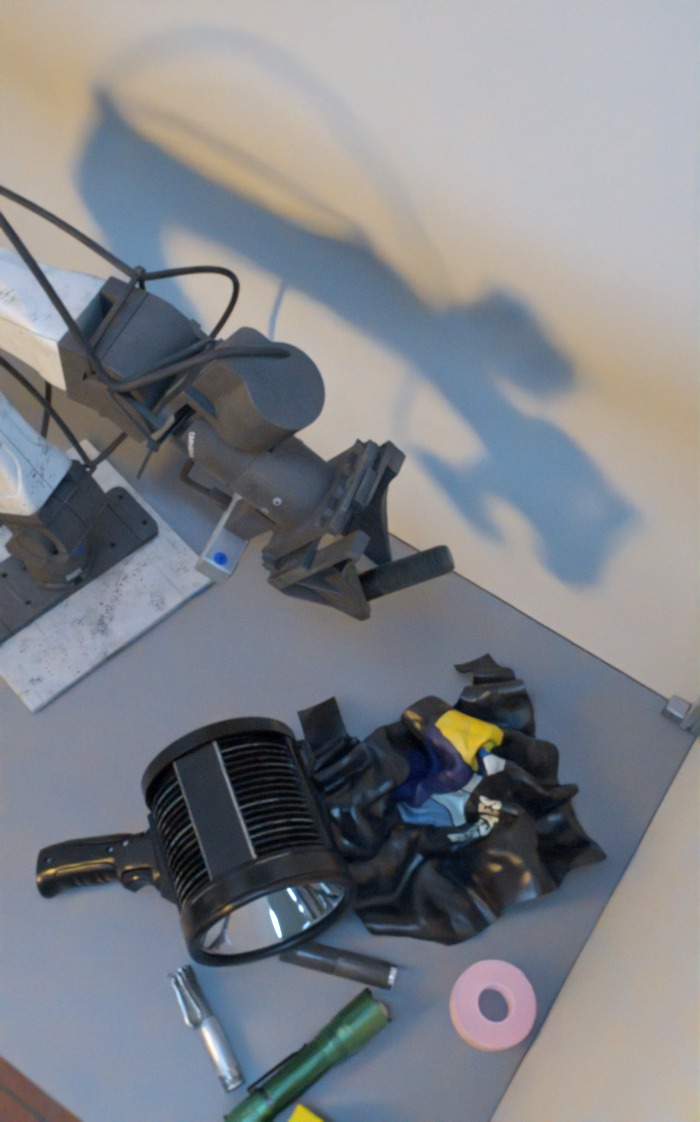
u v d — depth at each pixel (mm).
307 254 889
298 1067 872
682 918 636
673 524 875
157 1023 905
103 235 1042
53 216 725
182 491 1157
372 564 1128
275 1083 866
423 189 764
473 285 805
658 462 832
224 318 926
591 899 976
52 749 1013
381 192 789
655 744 1051
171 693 1046
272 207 871
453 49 666
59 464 952
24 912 941
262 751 889
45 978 917
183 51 799
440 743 980
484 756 978
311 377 693
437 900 949
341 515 743
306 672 1065
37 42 887
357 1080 894
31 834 974
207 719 1036
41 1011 904
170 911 949
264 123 806
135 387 680
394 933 928
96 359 671
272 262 923
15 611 1055
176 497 1153
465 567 1111
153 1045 897
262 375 673
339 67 727
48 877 924
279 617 1092
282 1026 910
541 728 1052
